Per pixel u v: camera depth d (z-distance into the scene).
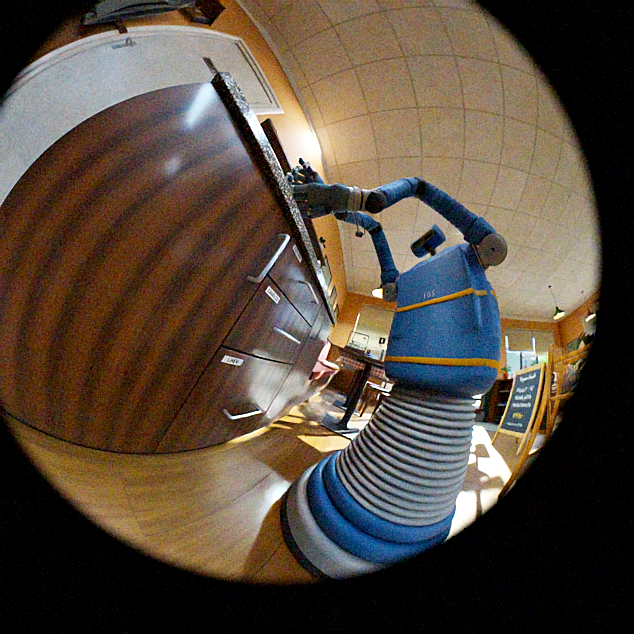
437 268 0.360
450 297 0.257
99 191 0.073
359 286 3.647
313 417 0.802
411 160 1.051
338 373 2.643
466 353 0.123
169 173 0.144
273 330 0.382
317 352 0.789
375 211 0.373
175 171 0.150
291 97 1.020
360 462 0.109
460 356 0.134
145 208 0.129
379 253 0.756
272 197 0.320
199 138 0.162
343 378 2.503
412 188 0.401
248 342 0.307
